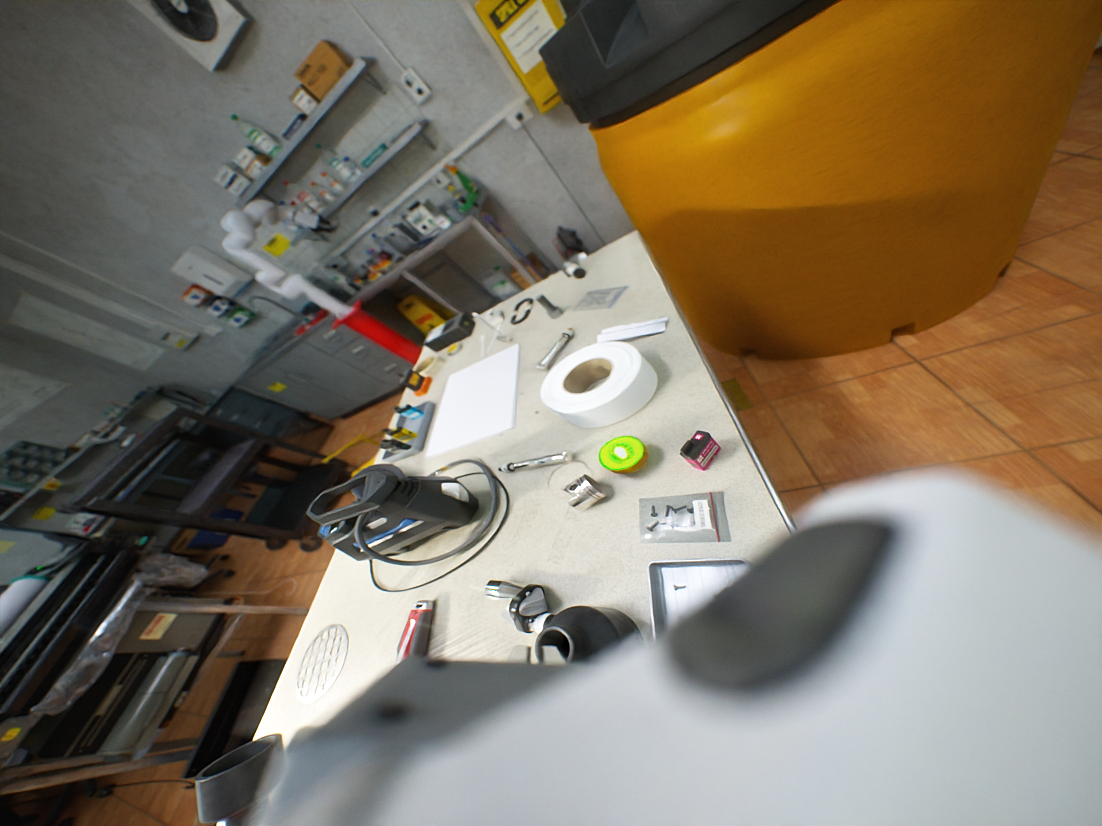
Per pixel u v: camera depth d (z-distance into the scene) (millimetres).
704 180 798
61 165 2036
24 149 1967
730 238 911
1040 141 731
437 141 1963
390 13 1563
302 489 2488
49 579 1513
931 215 789
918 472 897
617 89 720
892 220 794
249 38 1620
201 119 1868
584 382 550
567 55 716
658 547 349
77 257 2521
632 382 440
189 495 2157
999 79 605
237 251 1736
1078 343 887
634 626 311
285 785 54
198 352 3368
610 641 276
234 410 3684
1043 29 567
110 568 1439
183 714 1917
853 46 565
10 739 1048
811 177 730
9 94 1770
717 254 977
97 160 2018
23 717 1089
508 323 884
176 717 1934
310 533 2428
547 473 492
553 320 765
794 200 777
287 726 459
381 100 1810
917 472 898
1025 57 590
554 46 721
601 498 420
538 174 2118
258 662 1731
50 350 3311
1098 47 1370
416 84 1734
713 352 1508
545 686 87
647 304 616
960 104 625
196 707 1894
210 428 3692
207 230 2372
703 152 745
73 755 1210
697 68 628
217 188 2153
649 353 534
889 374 1079
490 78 1750
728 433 385
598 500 420
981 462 846
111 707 1308
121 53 1654
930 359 1044
